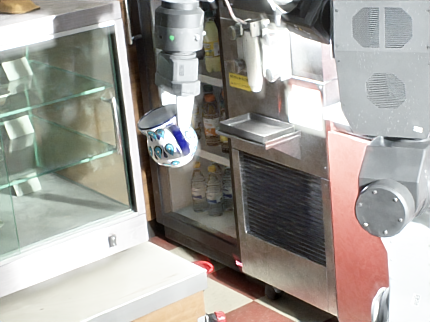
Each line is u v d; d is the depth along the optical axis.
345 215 3.281
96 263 2.202
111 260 2.209
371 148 2.215
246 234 3.800
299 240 3.561
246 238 3.807
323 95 3.253
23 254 2.057
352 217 3.257
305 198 3.502
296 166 3.457
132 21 4.234
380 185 2.123
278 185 3.602
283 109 3.429
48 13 2.005
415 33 2.027
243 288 4.045
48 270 2.100
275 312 3.843
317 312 3.816
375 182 2.154
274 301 3.924
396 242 2.369
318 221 3.481
